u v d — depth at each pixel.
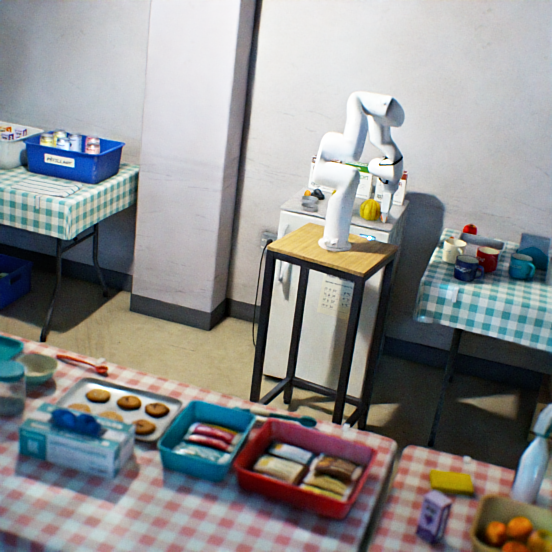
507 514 1.885
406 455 2.130
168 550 1.700
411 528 1.855
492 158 3.837
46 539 1.681
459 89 3.780
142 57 4.201
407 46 3.788
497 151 3.819
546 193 3.812
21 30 4.358
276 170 4.183
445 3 3.672
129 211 4.517
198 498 1.873
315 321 3.746
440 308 3.283
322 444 2.074
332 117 4.007
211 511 1.835
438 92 3.814
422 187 3.985
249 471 1.889
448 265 3.473
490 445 3.618
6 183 3.816
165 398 2.231
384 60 3.841
